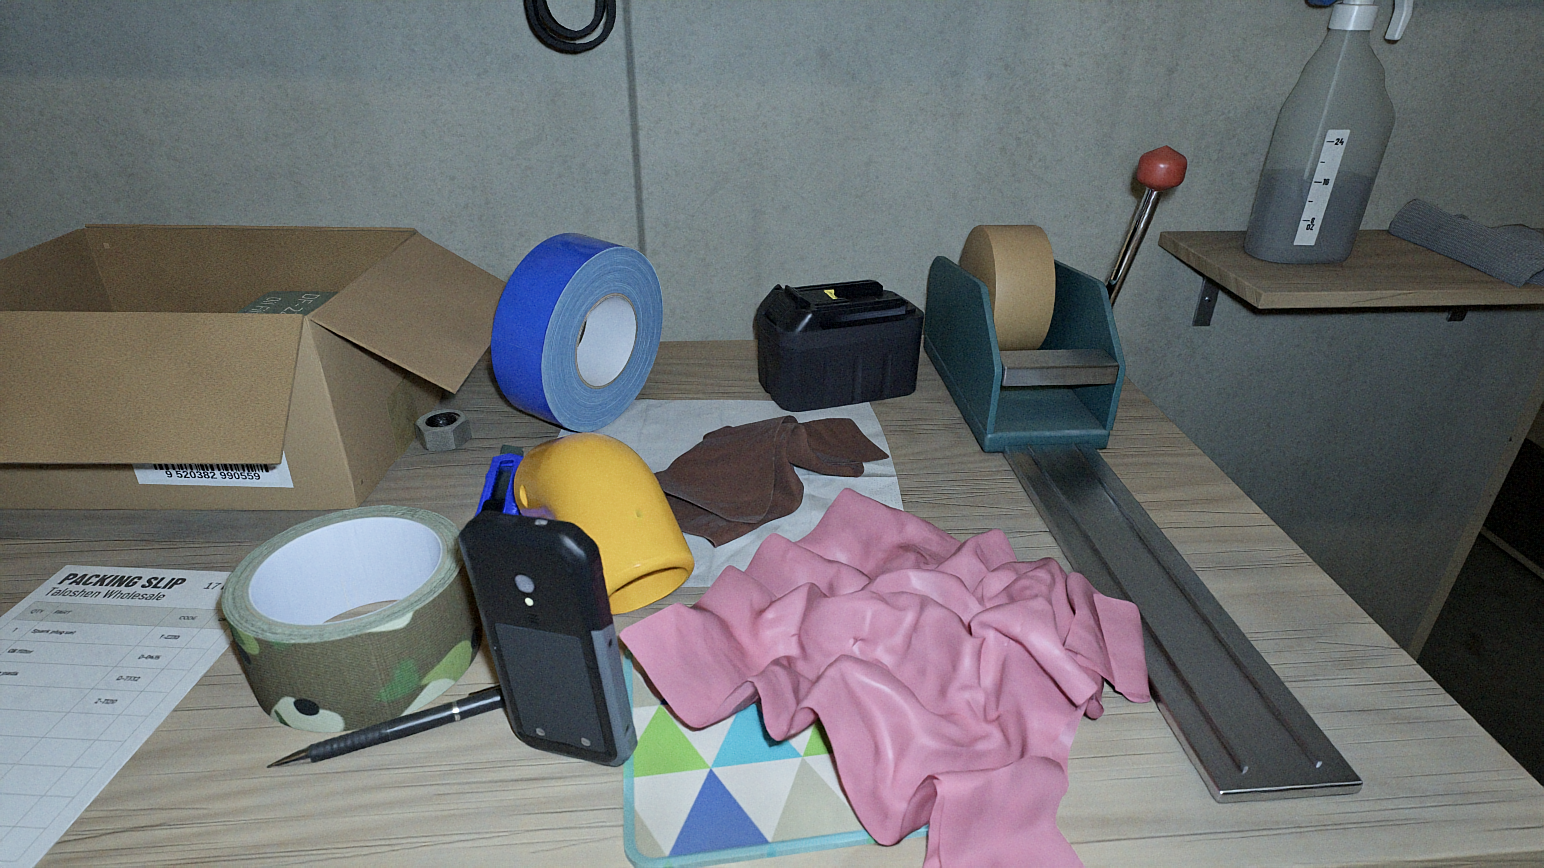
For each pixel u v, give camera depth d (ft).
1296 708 1.439
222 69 2.469
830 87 2.645
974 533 1.928
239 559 1.797
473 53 2.509
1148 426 2.388
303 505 1.947
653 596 1.685
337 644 1.327
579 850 1.231
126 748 1.367
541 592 1.191
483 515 1.192
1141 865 1.227
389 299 1.949
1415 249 2.827
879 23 2.571
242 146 2.571
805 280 2.934
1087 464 2.111
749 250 2.866
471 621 1.536
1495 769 1.386
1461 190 2.999
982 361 2.191
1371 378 3.337
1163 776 1.362
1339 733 1.445
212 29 2.420
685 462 2.115
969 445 2.276
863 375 2.426
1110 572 1.743
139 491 1.919
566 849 1.232
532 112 2.600
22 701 1.447
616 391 2.314
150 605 1.662
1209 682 1.487
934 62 2.638
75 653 1.547
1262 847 1.256
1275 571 1.827
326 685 1.358
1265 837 1.270
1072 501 1.976
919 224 2.877
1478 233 2.664
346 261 2.306
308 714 1.387
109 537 1.855
